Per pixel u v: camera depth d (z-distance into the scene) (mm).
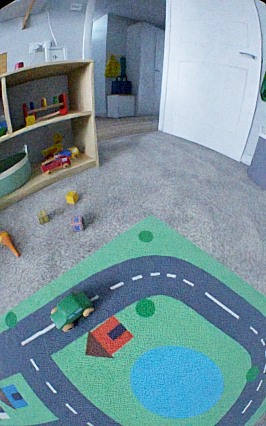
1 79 237
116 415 125
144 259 442
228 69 678
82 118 725
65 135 886
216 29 420
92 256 442
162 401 159
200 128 1219
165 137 1412
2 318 253
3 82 254
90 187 707
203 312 325
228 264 435
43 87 568
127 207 613
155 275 406
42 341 244
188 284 385
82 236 500
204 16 343
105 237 503
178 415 120
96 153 803
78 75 546
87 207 605
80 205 612
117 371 220
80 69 508
